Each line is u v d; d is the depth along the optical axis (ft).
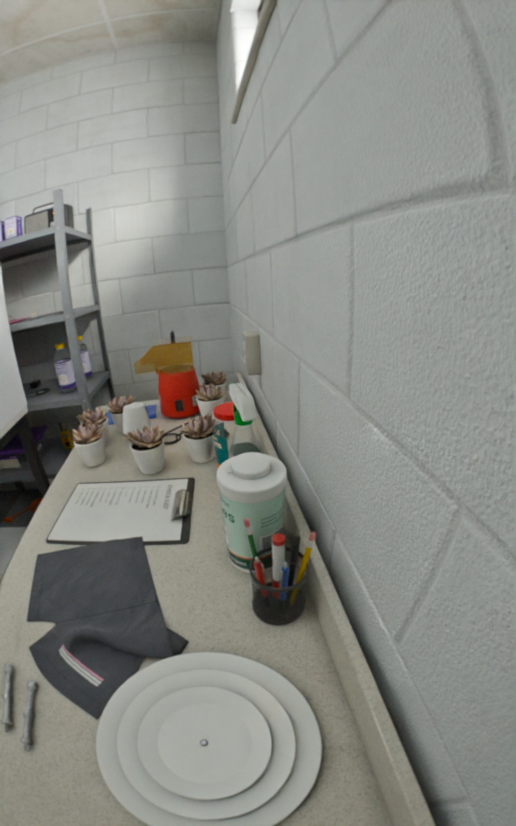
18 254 4.554
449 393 0.643
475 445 0.571
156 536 1.999
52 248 4.667
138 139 4.207
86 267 5.009
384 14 0.365
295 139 1.249
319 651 1.247
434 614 0.692
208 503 2.330
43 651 1.155
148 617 1.433
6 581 1.537
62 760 0.661
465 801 0.313
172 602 1.543
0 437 3.396
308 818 0.521
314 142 1.059
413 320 0.739
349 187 0.899
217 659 1.197
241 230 3.326
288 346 2.007
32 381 5.177
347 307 1.108
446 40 0.272
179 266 5.306
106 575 1.682
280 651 1.266
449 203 0.515
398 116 0.544
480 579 0.538
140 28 2.686
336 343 1.257
